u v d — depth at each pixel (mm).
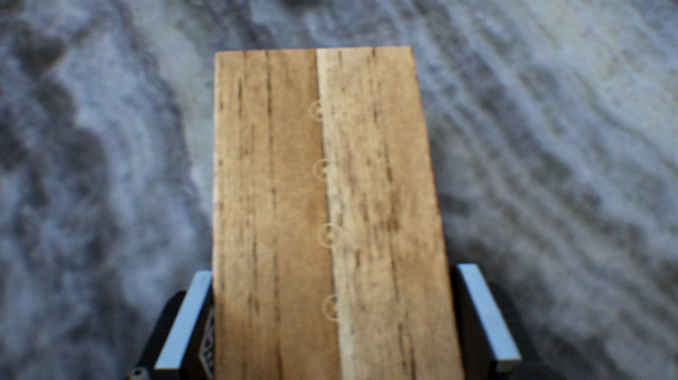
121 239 148
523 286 152
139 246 147
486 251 155
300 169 132
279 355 115
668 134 175
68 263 144
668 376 145
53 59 168
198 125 163
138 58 170
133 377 89
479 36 184
